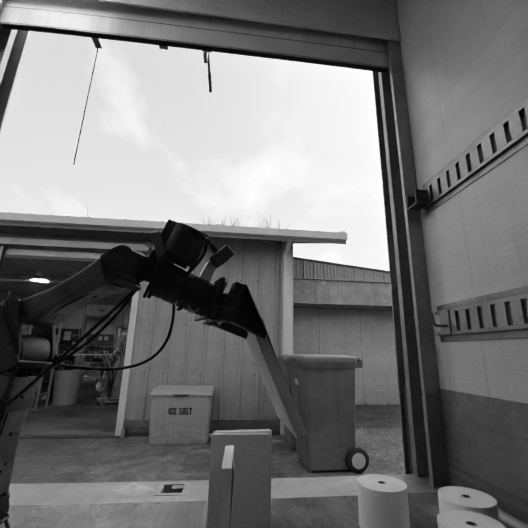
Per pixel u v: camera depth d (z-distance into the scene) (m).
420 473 1.143
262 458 0.822
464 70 1.088
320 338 6.758
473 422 0.969
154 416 3.528
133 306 4.212
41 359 0.594
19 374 0.611
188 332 4.217
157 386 3.868
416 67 1.393
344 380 2.939
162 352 4.129
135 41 1.412
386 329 6.982
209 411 3.619
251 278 4.526
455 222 1.100
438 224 1.193
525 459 0.793
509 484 0.833
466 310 1.028
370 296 6.383
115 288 0.590
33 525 0.774
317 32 1.531
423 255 1.263
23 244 4.132
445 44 1.197
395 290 1.433
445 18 1.204
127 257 0.555
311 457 2.753
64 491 0.970
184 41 1.421
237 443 0.825
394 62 1.509
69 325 10.792
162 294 0.540
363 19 1.543
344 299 6.301
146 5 1.405
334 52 1.511
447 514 0.663
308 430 2.799
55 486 1.004
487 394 0.926
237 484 0.801
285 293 4.423
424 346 1.168
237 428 3.989
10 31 1.409
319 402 2.860
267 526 0.784
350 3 1.561
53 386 6.170
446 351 1.113
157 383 4.031
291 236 4.267
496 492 0.872
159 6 1.412
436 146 1.226
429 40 1.303
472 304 0.986
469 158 1.046
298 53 1.482
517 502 0.806
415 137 1.377
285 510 0.882
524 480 0.792
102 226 4.028
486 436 0.918
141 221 4.052
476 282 0.991
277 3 1.502
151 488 1.007
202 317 0.554
